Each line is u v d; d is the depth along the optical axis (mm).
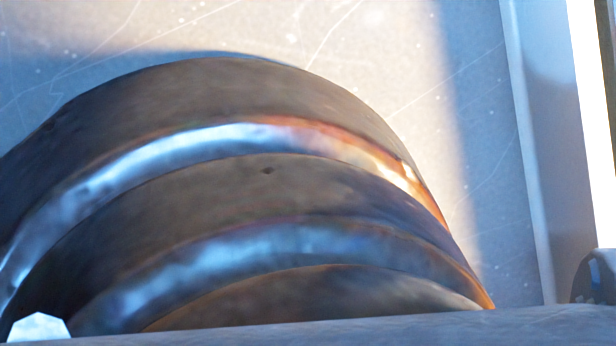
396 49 179
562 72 173
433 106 184
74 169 145
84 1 160
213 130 149
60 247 134
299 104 158
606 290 109
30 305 130
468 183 189
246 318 111
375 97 180
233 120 150
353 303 114
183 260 123
